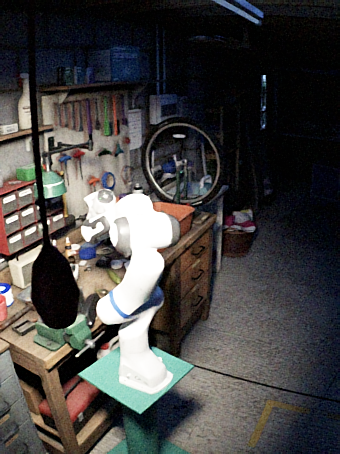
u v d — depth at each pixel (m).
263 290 3.561
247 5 1.779
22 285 1.876
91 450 1.920
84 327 1.449
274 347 2.778
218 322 3.122
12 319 1.605
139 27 2.609
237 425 2.092
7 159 1.822
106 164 2.529
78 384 1.967
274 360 2.638
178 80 3.302
